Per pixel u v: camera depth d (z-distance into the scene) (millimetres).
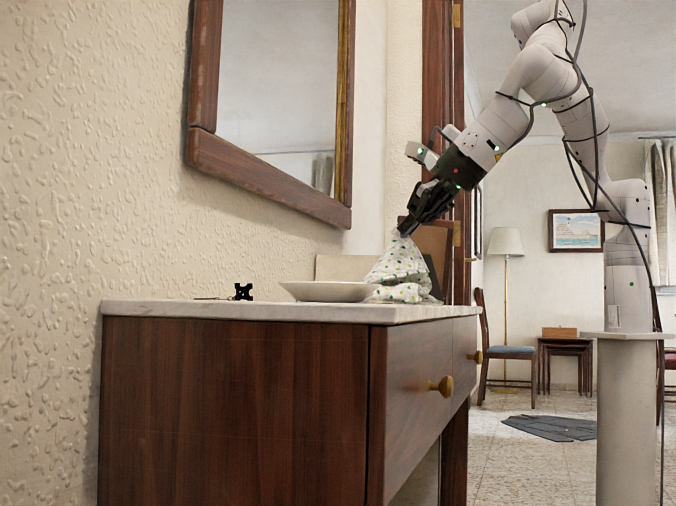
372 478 605
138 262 773
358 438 611
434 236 1441
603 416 1283
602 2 3384
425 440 833
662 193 5711
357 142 1755
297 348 636
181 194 870
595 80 4592
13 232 578
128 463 677
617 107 5195
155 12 804
